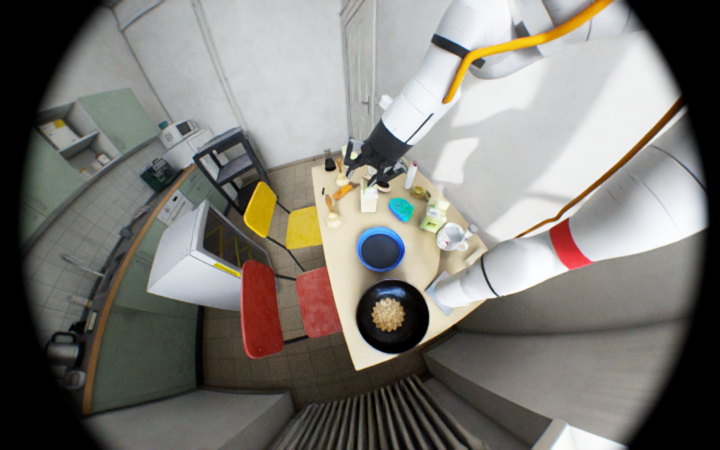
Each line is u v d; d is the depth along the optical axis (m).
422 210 0.621
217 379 0.498
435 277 0.433
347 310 0.382
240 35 0.554
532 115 0.192
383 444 0.171
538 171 0.241
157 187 0.666
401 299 0.389
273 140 1.890
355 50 0.939
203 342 0.660
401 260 0.443
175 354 0.354
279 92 1.356
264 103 1.386
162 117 0.627
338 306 0.389
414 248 0.505
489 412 0.166
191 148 0.941
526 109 0.199
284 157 2.211
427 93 0.115
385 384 0.645
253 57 0.840
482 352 0.405
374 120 1.240
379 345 0.296
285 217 1.590
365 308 0.373
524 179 0.294
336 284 0.431
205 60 0.558
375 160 0.255
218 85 0.882
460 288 0.273
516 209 0.351
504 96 0.239
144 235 0.418
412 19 0.306
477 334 0.585
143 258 0.383
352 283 0.433
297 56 1.049
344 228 0.567
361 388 0.632
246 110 1.339
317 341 0.840
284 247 0.826
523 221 0.331
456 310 0.358
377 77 0.861
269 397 0.466
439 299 0.369
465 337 0.639
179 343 0.431
